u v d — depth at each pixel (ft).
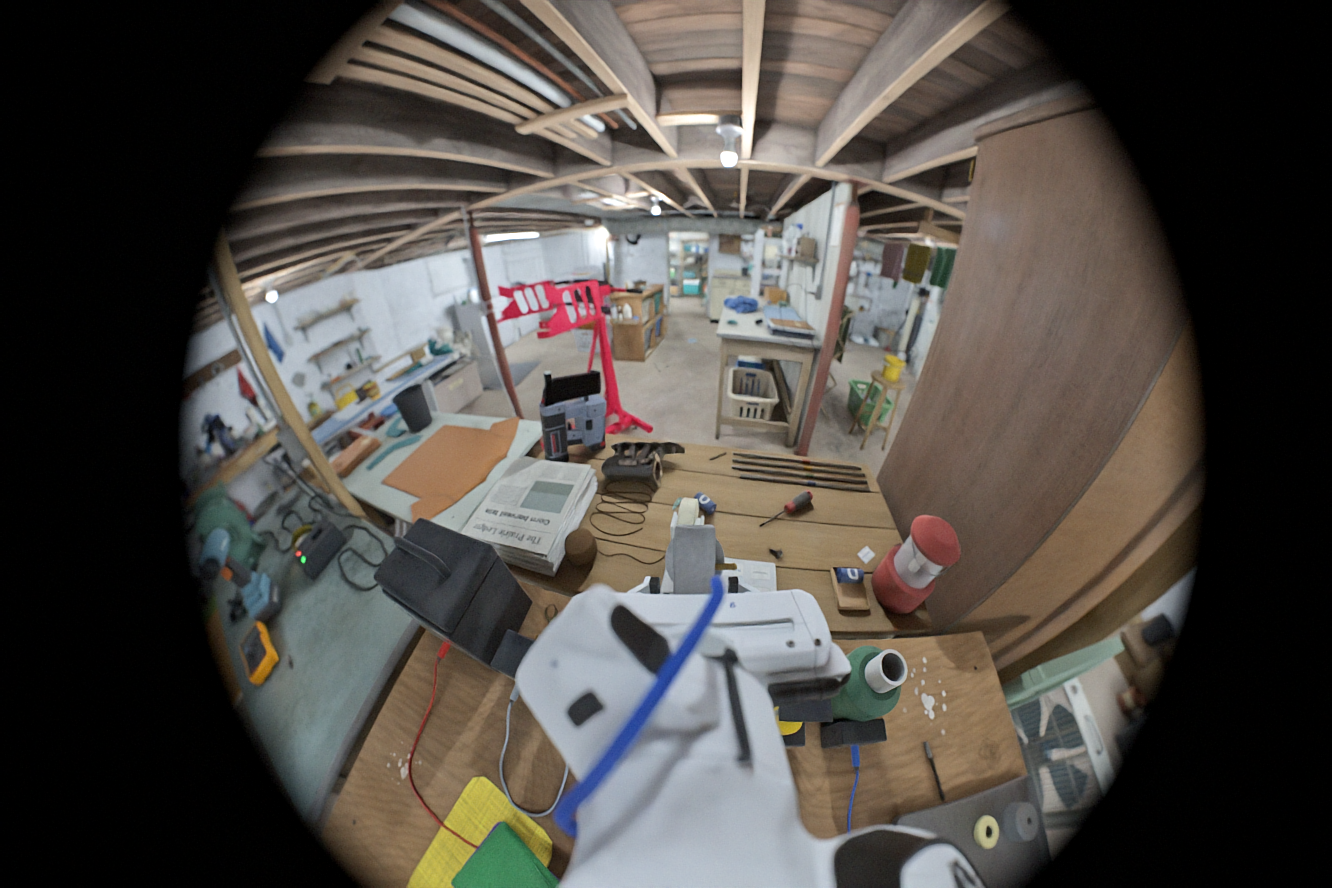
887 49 1.088
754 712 0.299
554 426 2.639
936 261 5.386
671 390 10.202
